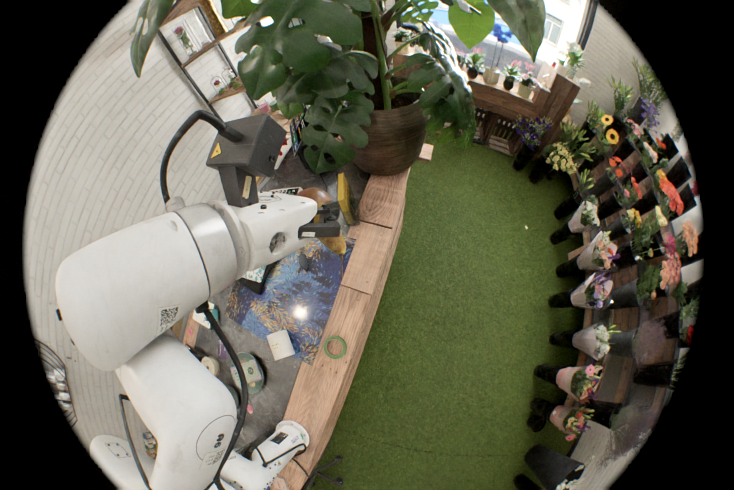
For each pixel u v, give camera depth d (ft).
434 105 1.211
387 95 1.467
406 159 1.975
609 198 2.521
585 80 1.851
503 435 2.943
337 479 3.014
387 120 1.479
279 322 1.934
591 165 3.171
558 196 4.962
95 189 1.136
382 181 2.348
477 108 5.538
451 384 3.822
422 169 5.909
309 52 0.563
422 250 5.025
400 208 3.517
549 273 4.254
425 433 3.440
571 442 1.877
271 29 0.469
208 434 0.194
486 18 0.795
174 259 0.264
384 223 2.155
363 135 1.304
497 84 3.853
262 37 0.490
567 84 2.238
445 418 3.520
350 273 2.020
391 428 3.627
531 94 3.656
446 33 12.887
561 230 3.911
